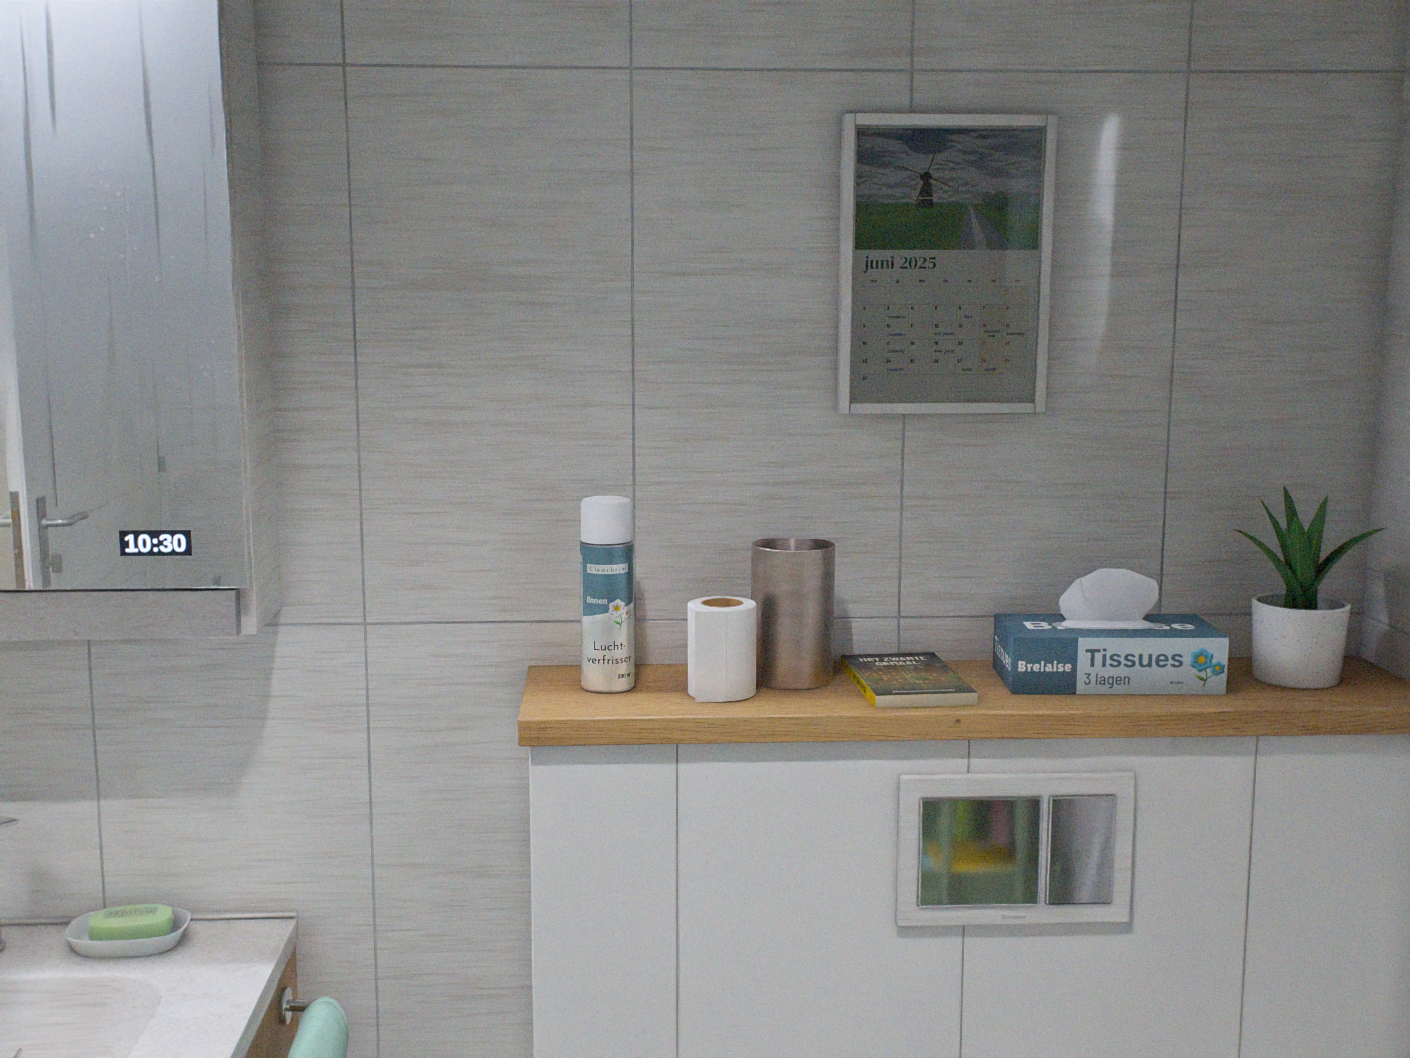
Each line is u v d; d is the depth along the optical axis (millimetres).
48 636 1663
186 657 1822
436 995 1907
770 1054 1731
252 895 1874
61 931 1838
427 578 1822
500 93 1737
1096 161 1786
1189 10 1764
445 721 1852
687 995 1714
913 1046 1738
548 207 1761
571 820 1674
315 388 1779
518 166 1751
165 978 1720
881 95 1761
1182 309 1819
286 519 1802
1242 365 1834
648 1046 1721
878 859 1700
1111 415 1835
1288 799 1715
